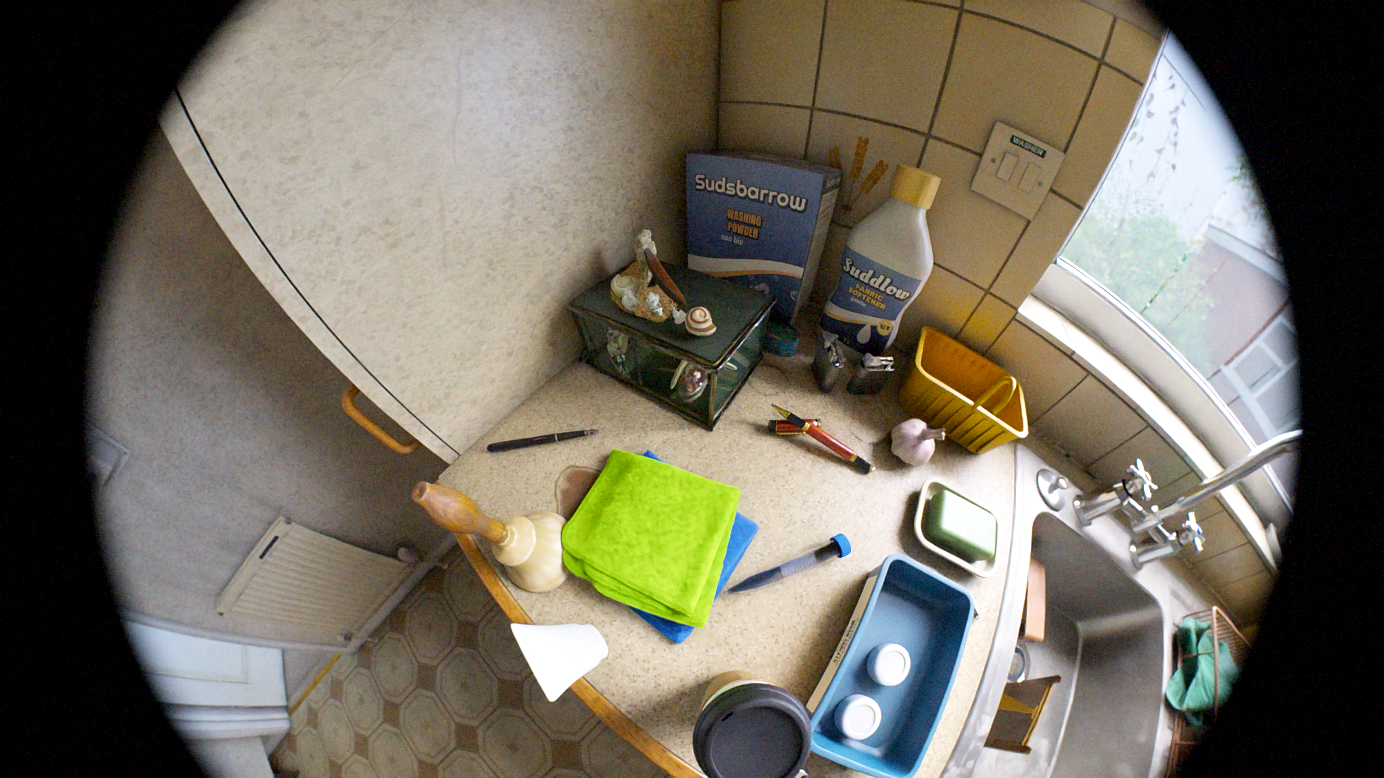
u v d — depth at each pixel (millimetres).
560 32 140
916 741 119
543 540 224
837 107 248
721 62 271
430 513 129
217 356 192
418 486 127
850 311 354
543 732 642
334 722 420
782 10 181
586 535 246
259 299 247
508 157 193
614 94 221
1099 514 193
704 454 318
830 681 158
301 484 438
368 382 188
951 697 150
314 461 464
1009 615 180
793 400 360
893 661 170
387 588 732
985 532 216
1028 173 155
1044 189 153
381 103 90
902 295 291
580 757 601
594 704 173
